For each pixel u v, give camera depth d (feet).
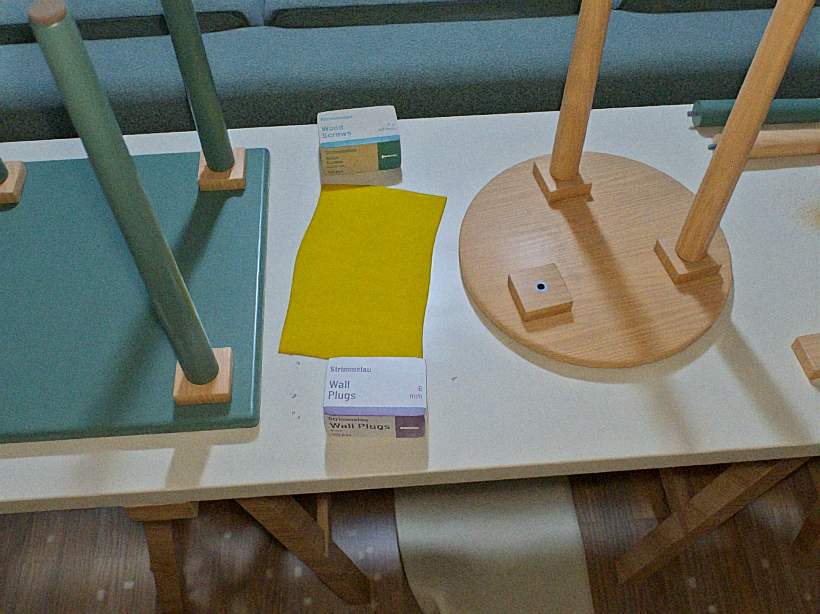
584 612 4.752
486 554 4.948
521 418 2.756
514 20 3.900
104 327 2.895
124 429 2.675
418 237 3.215
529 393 2.812
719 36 3.823
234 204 3.233
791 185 3.374
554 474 2.740
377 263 3.143
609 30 3.851
